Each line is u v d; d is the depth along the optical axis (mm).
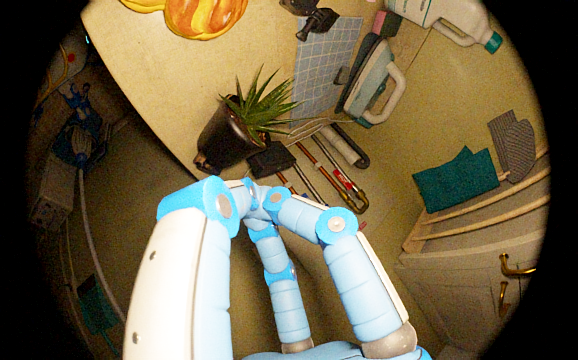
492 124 129
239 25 126
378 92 354
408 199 528
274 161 332
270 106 195
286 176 510
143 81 107
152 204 438
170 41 95
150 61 97
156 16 63
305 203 70
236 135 176
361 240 50
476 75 143
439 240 304
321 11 126
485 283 103
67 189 291
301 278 394
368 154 601
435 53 208
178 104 165
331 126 599
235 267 392
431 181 328
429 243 336
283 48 191
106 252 321
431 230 375
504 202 134
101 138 473
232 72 181
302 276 397
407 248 330
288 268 85
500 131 114
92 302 175
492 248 97
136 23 54
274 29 154
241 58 170
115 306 201
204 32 95
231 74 183
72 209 301
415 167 472
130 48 69
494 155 182
